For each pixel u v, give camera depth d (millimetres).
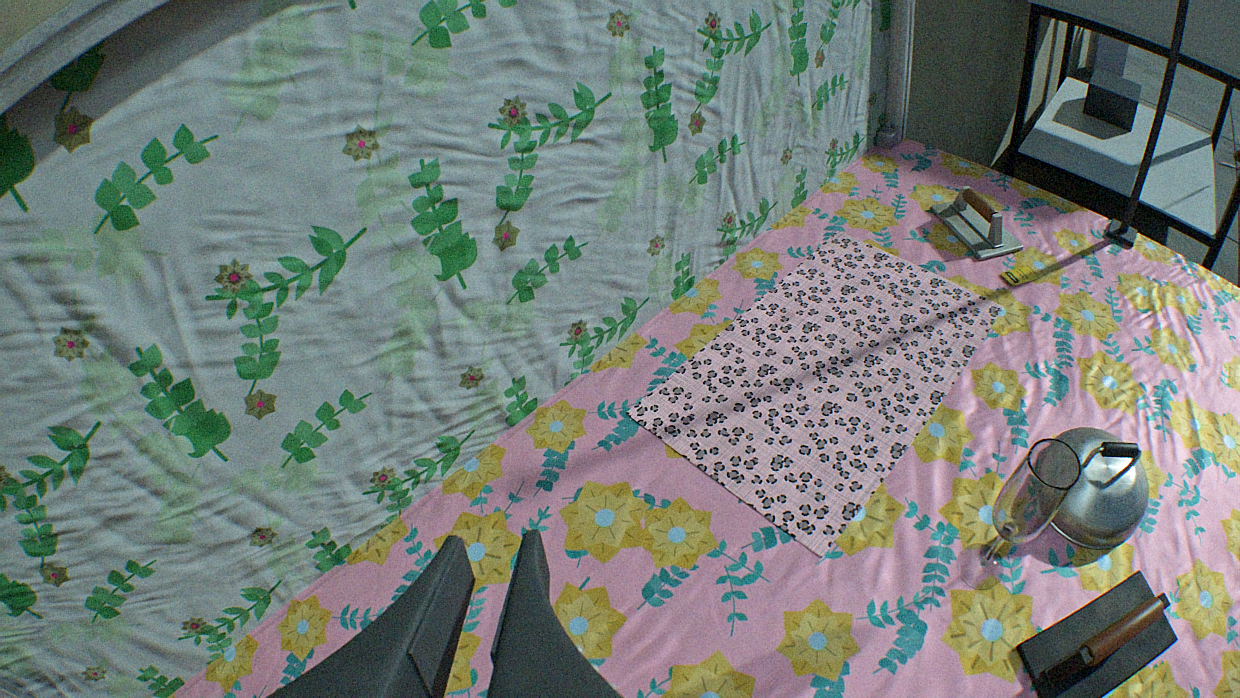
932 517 624
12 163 282
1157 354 697
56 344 364
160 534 505
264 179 454
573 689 97
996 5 1595
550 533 702
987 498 623
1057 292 827
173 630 553
